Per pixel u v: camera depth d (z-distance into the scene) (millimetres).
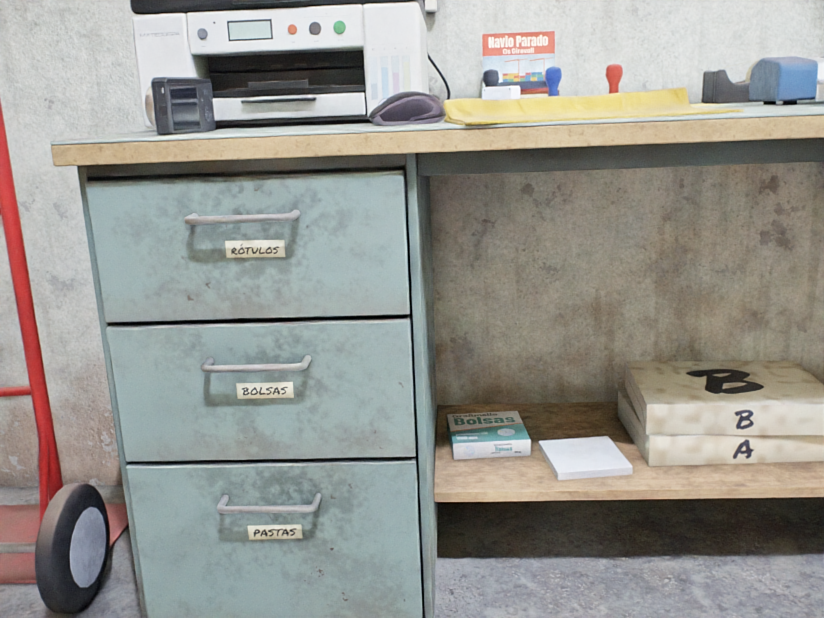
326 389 982
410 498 1015
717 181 1482
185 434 1006
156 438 1009
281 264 943
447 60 1448
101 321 988
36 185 1542
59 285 1592
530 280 1546
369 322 957
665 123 863
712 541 1399
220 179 921
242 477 1018
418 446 1012
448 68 1452
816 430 1249
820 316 1539
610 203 1501
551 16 1421
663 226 1508
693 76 1436
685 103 1034
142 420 1004
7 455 1695
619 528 1452
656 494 1215
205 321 1322
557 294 1551
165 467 1020
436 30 1436
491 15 1425
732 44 1420
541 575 1321
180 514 1036
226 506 996
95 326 1611
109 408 1657
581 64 1440
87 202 950
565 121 868
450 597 1273
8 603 1305
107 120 1504
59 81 1490
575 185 1496
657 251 1521
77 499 1248
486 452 1335
